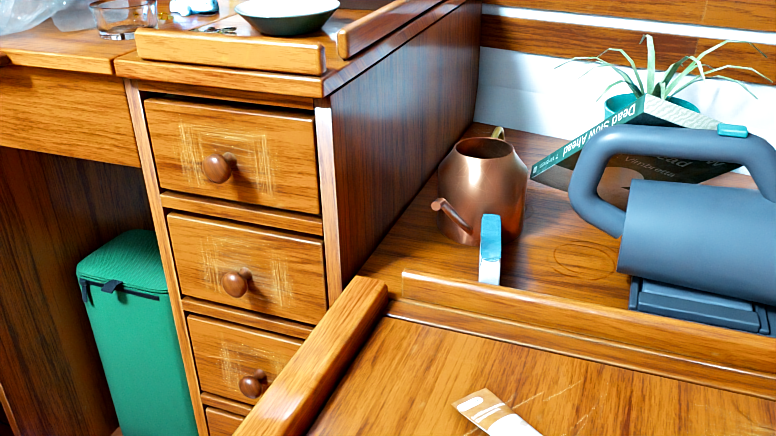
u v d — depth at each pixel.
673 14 0.850
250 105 0.782
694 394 0.505
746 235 0.537
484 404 0.490
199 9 0.755
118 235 1.128
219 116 0.600
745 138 0.535
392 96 0.689
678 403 0.497
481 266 0.600
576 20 0.927
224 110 0.596
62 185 1.015
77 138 0.678
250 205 0.647
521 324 0.586
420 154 0.814
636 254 0.574
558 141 0.962
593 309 0.558
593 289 0.630
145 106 0.626
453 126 0.943
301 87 0.541
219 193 0.642
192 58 0.567
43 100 0.671
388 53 0.665
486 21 0.996
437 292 0.606
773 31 0.797
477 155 0.752
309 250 0.633
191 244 0.688
